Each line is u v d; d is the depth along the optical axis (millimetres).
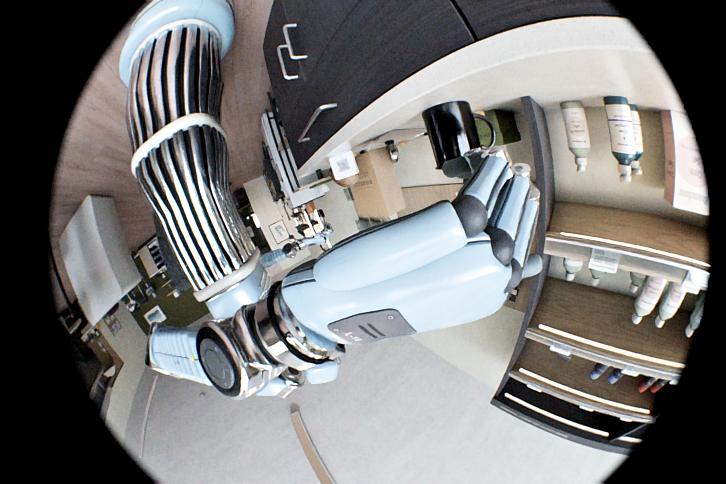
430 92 163
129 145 346
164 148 195
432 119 235
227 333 90
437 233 63
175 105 178
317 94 346
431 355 1647
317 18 196
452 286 69
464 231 62
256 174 3889
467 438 763
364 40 178
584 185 303
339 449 892
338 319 86
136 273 664
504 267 66
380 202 768
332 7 159
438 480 497
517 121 399
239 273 369
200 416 956
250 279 404
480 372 1140
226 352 83
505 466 399
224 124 1110
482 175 72
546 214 263
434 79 147
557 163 352
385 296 78
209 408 1137
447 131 230
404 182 956
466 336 1108
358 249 77
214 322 93
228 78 621
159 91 125
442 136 239
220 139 345
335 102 312
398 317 81
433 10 93
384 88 211
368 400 1352
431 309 78
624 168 116
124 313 1600
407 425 1034
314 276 89
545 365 424
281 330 87
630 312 172
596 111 175
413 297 75
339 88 280
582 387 243
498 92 177
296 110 481
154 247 2593
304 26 234
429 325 90
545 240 276
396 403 1264
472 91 172
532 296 340
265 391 294
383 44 164
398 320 83
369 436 997
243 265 380
